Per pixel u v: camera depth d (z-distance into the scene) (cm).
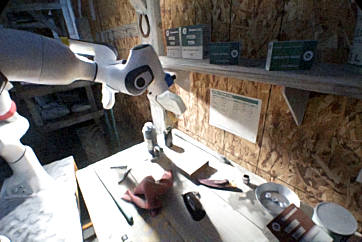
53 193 88.3
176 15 89.5
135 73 54.1
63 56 39.1
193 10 79.7
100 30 189.7
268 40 58.7
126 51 153.3
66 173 101.8
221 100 84.2
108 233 59.5
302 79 34.2
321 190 60.9
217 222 60.7
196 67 56.9
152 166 90.0
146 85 57.7
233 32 67.8
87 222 159.2
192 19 82.0
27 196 86.1
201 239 55.9
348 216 50.2
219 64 56.4
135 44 135.6
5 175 225.6
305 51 39.2
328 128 53.3
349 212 51.1
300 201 65.7
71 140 299.9
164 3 93.6
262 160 77.1
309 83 33.5
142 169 88.4
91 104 286.5
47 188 91.7
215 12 71.1
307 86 33.9
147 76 56.9
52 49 37.4
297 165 65.1
